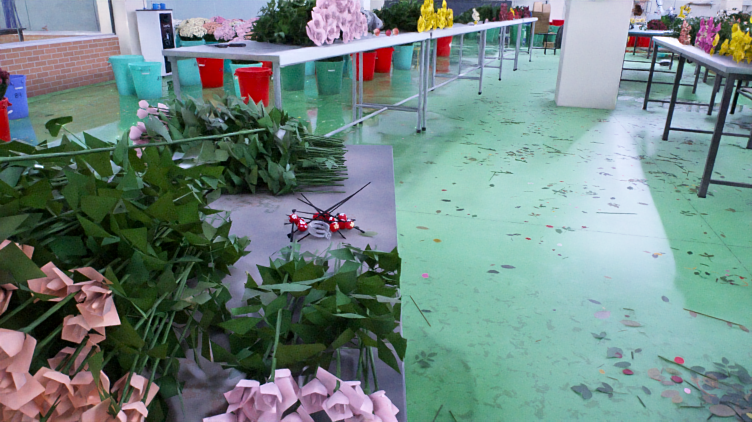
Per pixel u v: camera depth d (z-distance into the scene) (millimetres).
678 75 4280
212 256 874
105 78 7354
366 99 6111
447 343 1773
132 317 684
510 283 2157
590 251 2443
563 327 1865
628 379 1603
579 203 3031
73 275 569
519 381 1595
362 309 716
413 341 1782
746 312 1956
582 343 1777
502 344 1770
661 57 12225
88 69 7021
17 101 4975
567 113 5531
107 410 484
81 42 6842
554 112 5567
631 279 2195
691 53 3711
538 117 5304
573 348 1750
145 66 5847
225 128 1287
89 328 567
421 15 4293
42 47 6247
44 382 499
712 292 2097
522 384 1583
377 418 542
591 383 1586
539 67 9522
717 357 1701
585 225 2730
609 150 4150
